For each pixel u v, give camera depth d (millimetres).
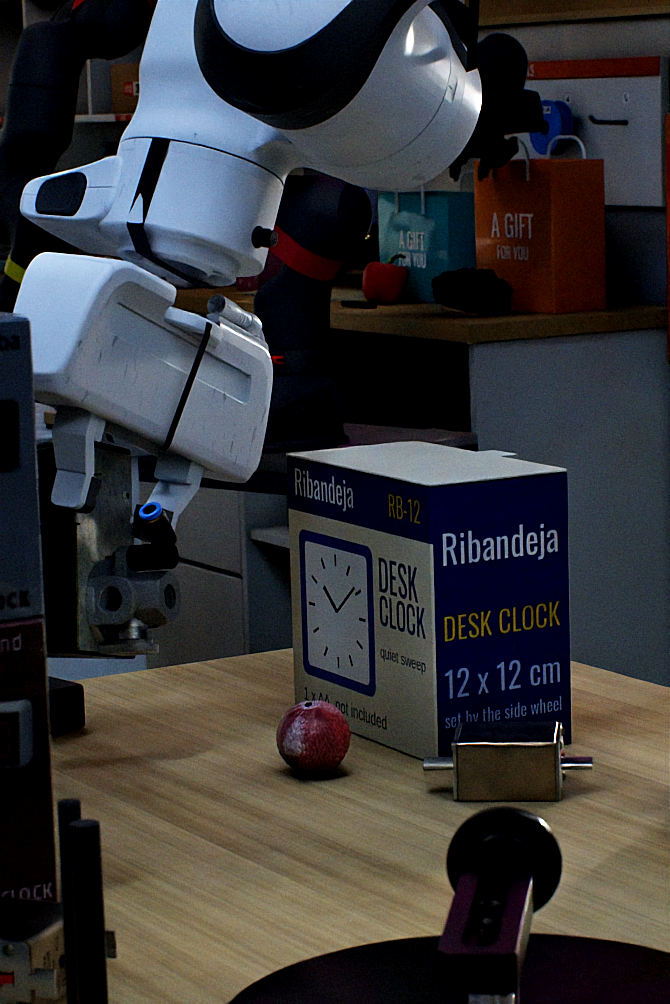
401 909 1110
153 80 1371
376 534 1374
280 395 3840
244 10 1245
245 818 1258
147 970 1041
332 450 1458
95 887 933
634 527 4298
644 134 4297
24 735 1108
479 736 1281
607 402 4241
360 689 1406
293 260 3839
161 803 1289
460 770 1272
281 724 1325
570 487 4223
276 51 1240
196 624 4996
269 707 1486
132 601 1332
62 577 1340
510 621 1355
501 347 4125
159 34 1372
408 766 1346
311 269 3845
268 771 1344
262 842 1216
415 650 1351
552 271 4217
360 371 4881
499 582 1348
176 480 1406
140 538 1394
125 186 1358
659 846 1190
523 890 800
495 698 1356
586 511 4245
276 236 1362
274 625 4849
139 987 1021
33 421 1094
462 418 4855
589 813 1248
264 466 3734
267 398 1447
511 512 1347
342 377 4863
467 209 4458
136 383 1335
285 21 1238
